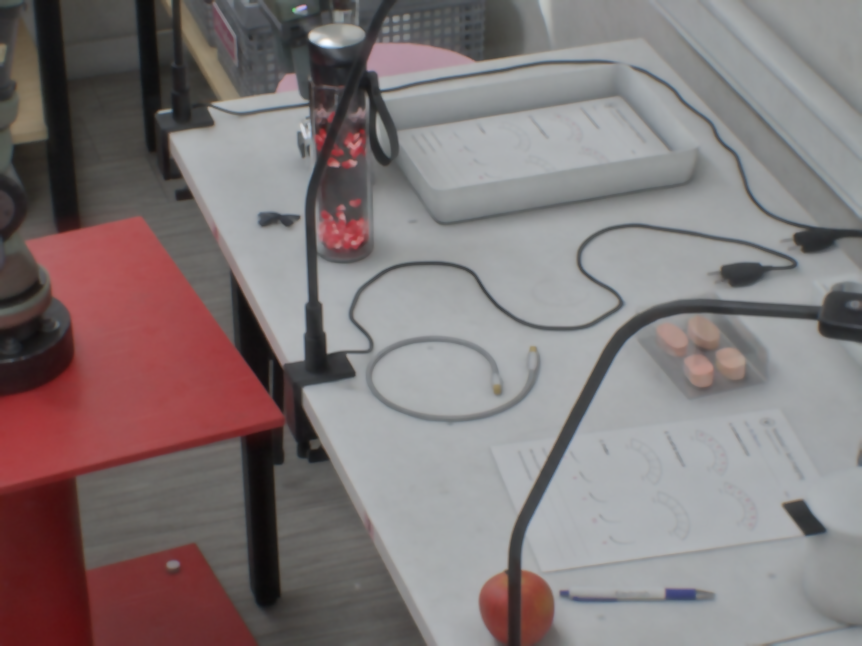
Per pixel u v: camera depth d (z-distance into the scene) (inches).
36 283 114.70
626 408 100.86
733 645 88.00
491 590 87.18
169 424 111.84
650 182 115.85
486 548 93.06
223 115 123.38
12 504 117.67
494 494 95.97
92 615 136.38
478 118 121.99
